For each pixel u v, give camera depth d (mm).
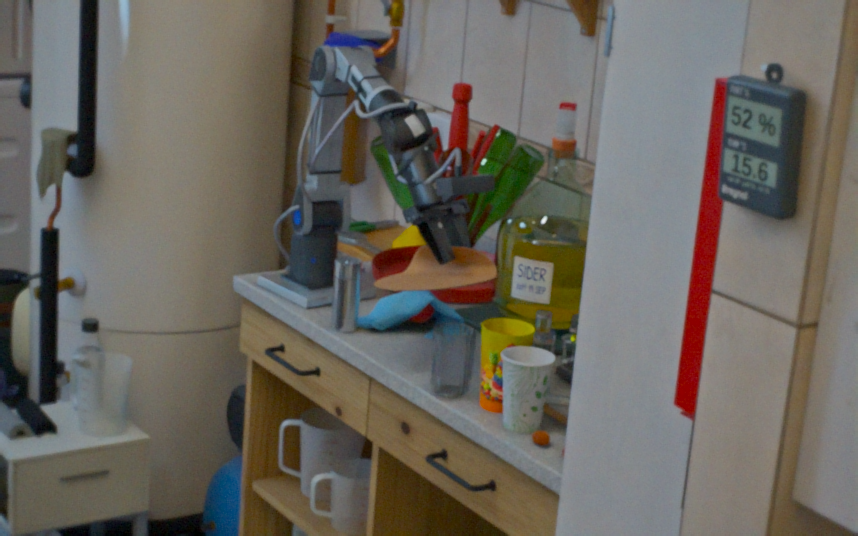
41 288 3549
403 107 2647
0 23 4493
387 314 2783
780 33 1247
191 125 3568
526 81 3155
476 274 2600
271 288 2967
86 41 3431
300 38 3865
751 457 1316
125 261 3634
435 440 2564
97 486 3389
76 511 3378
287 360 2946
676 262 1933
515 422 2406
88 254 3651
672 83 1910
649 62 1940
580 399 2109
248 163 3678
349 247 3375
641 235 1980
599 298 2058
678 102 1905
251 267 3768
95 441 3381
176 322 3687
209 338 3733
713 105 1332
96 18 3428
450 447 2531
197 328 3709
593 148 3006
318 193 2916
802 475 1298
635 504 2036
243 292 3022
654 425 1993
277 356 2899
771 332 1284
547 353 2427
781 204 1234
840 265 1245
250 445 3157
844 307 1245
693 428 1370
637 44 1955
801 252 1250
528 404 2393
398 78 3529
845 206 1235
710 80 1858
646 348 1992
